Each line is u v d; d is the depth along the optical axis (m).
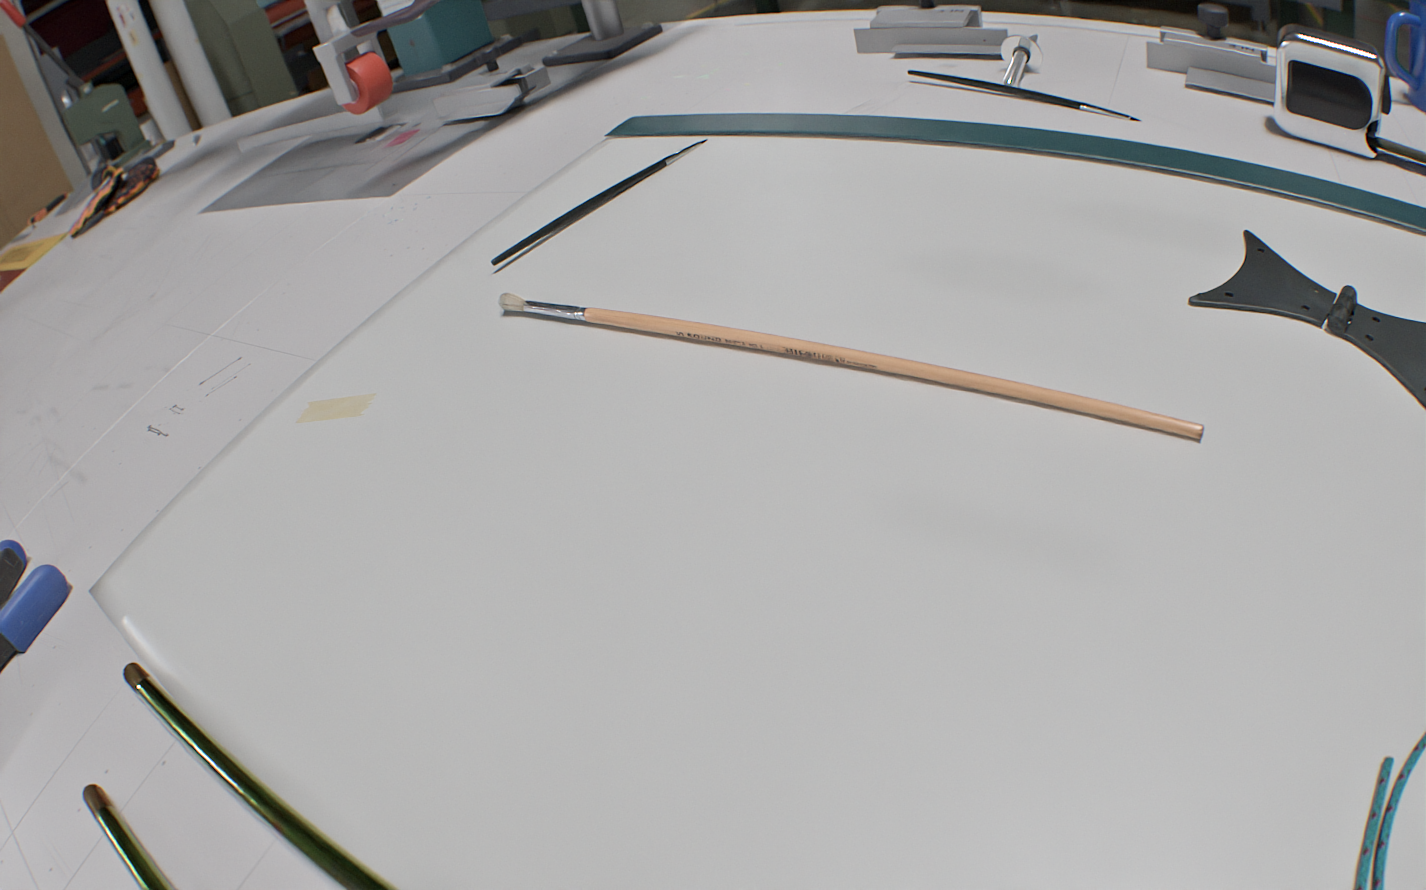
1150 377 0.263
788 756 0.197
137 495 0.372
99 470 0.409
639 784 0.200
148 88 2.448
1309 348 0.253
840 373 0.303
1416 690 0.151
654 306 0.368
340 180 0.699
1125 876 0.150
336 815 0.209
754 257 0.382
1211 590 0.197
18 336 0.769
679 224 0.427
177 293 0.609
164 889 0.186
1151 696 0.181
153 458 0.396
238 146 1.116
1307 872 0.132
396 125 0.810
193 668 0.265
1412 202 0.312
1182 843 0.151
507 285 0.421
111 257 0.855
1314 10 3.529
